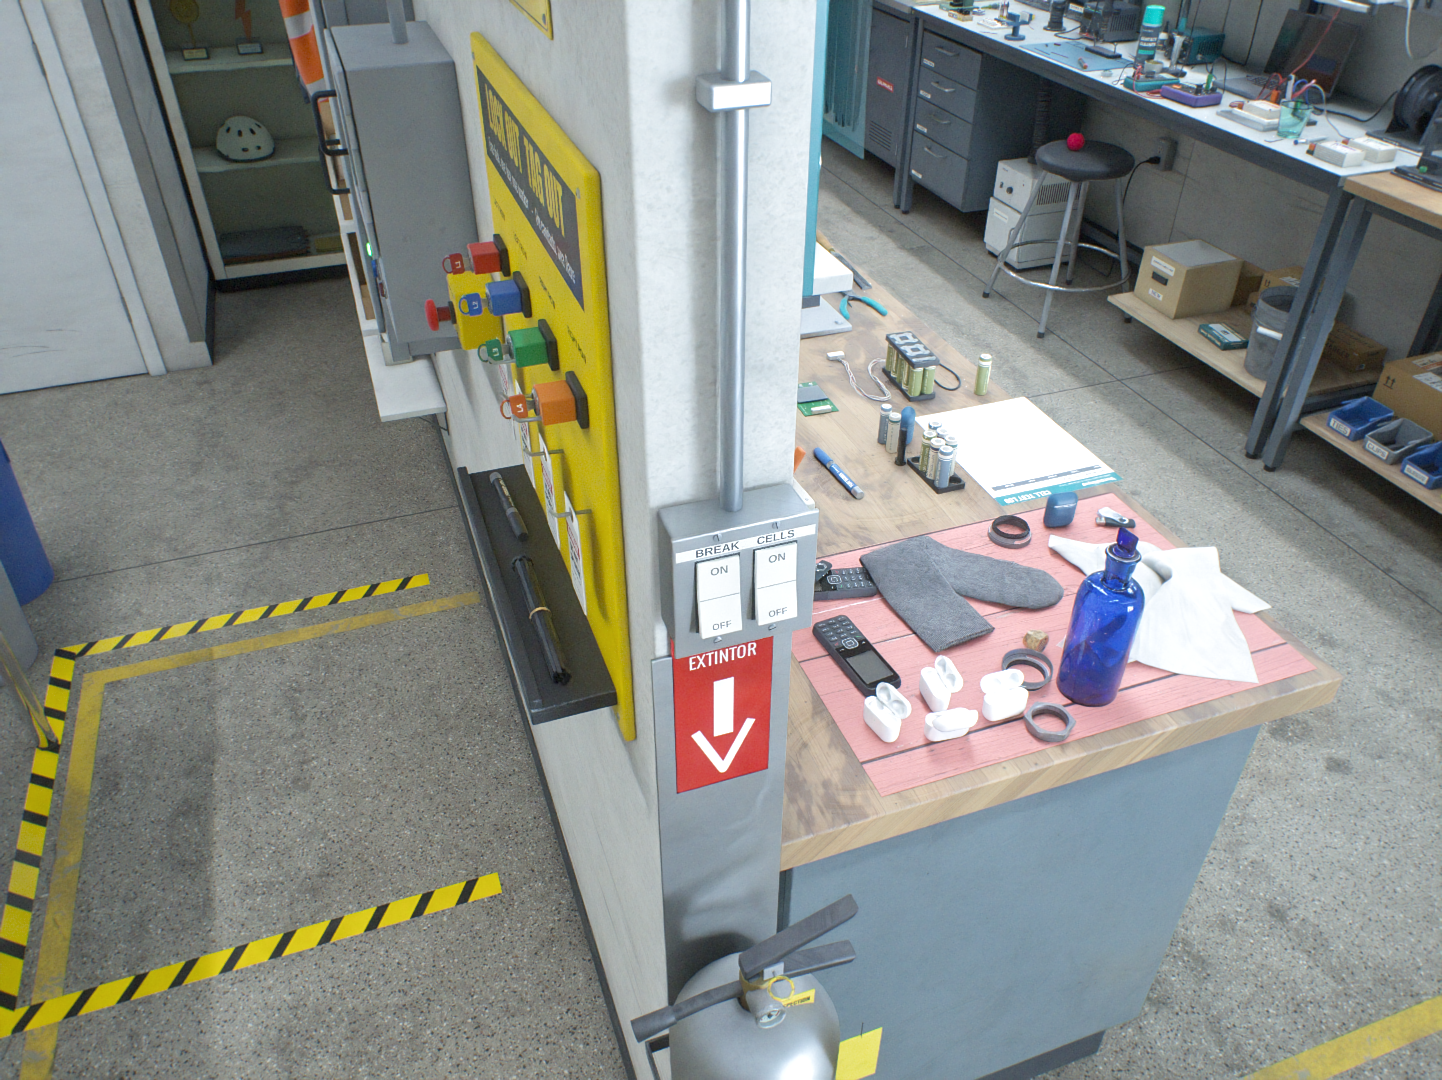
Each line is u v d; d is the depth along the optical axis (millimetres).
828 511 1608
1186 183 4267
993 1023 1637
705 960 1187
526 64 912
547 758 2109
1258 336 3408
